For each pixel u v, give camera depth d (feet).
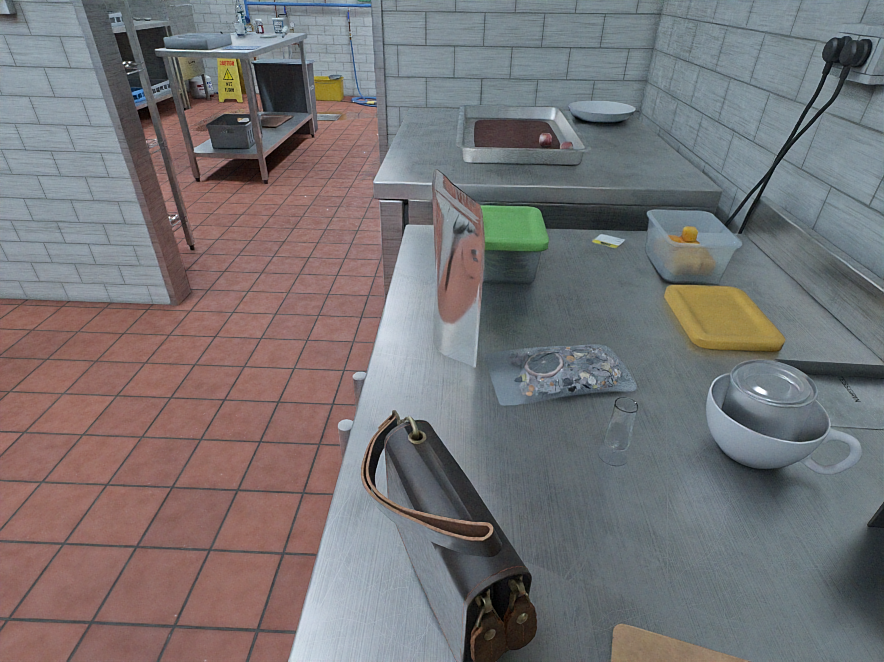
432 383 2.209
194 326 7.662
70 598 4.312
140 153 7.073
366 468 1.384
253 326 7.679
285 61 16.218
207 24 21.679
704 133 4.569
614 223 3.907
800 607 1.437
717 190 3.726
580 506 1.699
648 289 2.910
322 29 21.556
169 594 4.341
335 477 5.364
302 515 4.981
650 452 1.898
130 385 6.543
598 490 1.753
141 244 7.612
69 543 4.724
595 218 3.893
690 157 4.830
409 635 1.360
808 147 3.189
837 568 1.534
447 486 1.306
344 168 14.172
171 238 7.883
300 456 5.595
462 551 1.050
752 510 1.696
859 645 1.359
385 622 1.387
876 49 2.555
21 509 5.021
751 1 3.909
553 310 2.713
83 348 7.182
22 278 8.036
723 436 1.791
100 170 7.033
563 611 1.416
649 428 2.000
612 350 2.422
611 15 5.774
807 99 3.220
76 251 7.730
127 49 19.126
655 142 4.813
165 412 6.143
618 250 3.331
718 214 4.260
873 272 2.655
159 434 5.847
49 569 4.520
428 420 2.023
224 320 7.805
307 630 1.369
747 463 1.798
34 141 6.866
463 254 2.066
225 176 13.465
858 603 1.450
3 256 7.840
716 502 1.720
